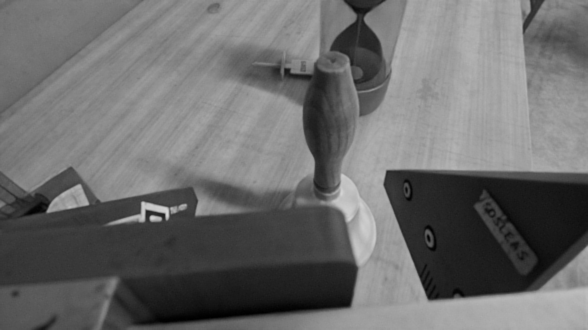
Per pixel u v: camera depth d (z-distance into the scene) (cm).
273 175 27.5
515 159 27.1
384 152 28.4
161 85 35.8
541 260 5.3
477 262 7.2
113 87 36.0
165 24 43.6
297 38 39.8
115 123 32.5
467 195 7.3
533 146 139.2
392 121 30.5
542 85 161.6
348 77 11.4
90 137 31.5
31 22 35.3
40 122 33.2
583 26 189.7
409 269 22.1
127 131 31.7
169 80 36.2
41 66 37.6
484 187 6.7
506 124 29.5
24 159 30.3
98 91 35.8
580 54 174.5
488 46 36.7
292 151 29.0
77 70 38.4
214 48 39.5
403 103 31.9
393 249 23.1
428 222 9.6
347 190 19.6
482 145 28.2
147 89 35.5
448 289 8.7
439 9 42.0
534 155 136.3
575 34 185.5
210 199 26.5
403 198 11.7
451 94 32.3
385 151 28.4
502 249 6.2
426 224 9.8
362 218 22.2
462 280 7.9
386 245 23.3
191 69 37.2
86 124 32.7
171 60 38.5
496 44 36.8
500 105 31.0
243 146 29.7
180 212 11.9
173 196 11.3
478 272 7.2
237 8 45.2
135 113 33.3
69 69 38.6
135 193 27.2
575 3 205.1
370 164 27.7
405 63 35.7
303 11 43.6
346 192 19.5
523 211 5.6
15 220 6.1
